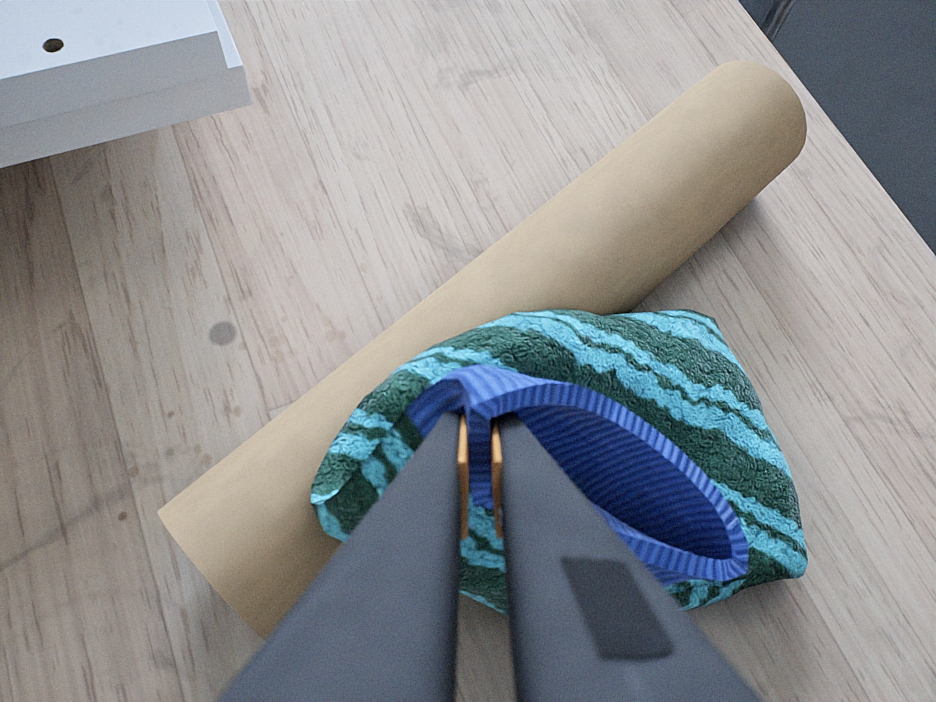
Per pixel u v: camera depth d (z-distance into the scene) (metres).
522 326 0.184
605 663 0.062
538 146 0.275
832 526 0.223
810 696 0.202
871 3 0.674
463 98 0.282
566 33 0.301
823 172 0.282
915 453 0.235
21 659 0.189
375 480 0.151
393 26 0.295
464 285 0.201
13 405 0.217
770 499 0.199
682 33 0.307
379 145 0.269
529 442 0.122
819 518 0.223
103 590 0.198
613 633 0.066
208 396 0.223
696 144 0.225
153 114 0.213
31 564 0.199
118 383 0.222
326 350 0.233
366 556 0.083
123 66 0.193
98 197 0.249
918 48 0.707
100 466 0.212
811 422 0.237
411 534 0.088
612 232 0.209
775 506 0.199
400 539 0.087
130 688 0.189
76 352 0.225
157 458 0.214
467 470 0.124
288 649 0.065
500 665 0.198
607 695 0.058
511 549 0.089
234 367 0.228
